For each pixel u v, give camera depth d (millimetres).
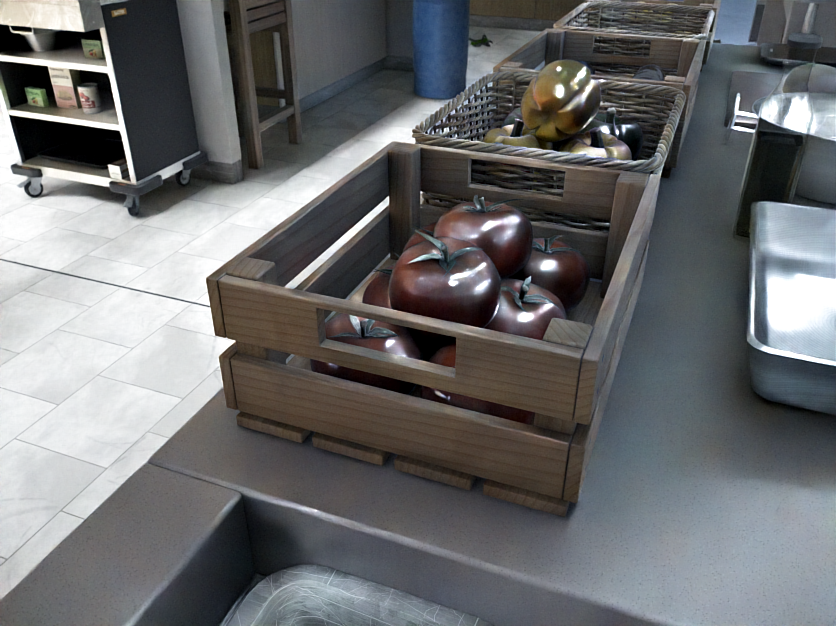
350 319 529
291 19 3670
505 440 444
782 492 482
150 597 411
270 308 465
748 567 430
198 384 2118
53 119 3057
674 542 446
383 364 452
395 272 525
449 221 582
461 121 864
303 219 561
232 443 521
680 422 542
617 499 476
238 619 451
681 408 556
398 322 432
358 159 3760
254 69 4170
